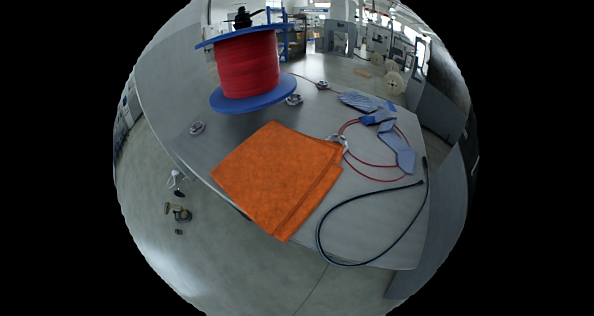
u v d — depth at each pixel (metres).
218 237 0.801
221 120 0.384
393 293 0.347
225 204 0.970
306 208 0.224
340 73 2.525
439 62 0.708
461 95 0.654
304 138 0.320
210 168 0.279
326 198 0.238
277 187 0.245
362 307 0.409
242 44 0.222
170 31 0.314
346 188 0.247
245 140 0.317
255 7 4.648
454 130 1.099
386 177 0.255
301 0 7.025
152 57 0.325
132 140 1.641
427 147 1.278
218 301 0.436
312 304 0.504
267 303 0.506
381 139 0.322
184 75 0.677
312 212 0.223
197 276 0.551
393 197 0.226
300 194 0.236
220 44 0.215
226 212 0.930
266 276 0.651
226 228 0.852
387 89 2.049
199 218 0.876
